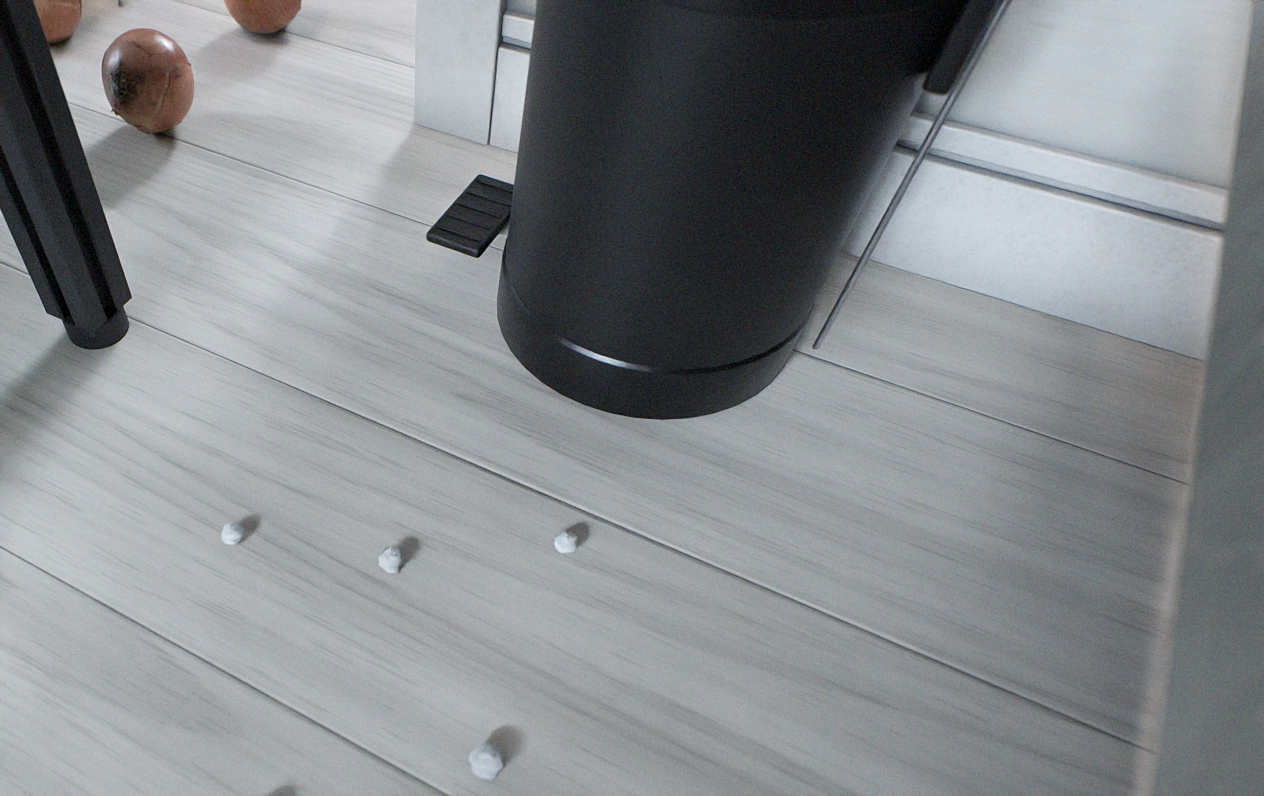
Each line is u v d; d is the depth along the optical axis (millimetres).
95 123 742
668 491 514
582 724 437
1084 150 517
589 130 419
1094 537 489
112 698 451
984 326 581
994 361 564
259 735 438
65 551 502
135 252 647
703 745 429
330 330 596
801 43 351
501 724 438
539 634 465
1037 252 560
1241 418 189
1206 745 150
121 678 457
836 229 449
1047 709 434
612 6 372
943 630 460
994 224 561
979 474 515
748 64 361
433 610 474
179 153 714
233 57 794
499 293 581
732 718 436
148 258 643
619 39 379
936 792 413
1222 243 240
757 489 513
